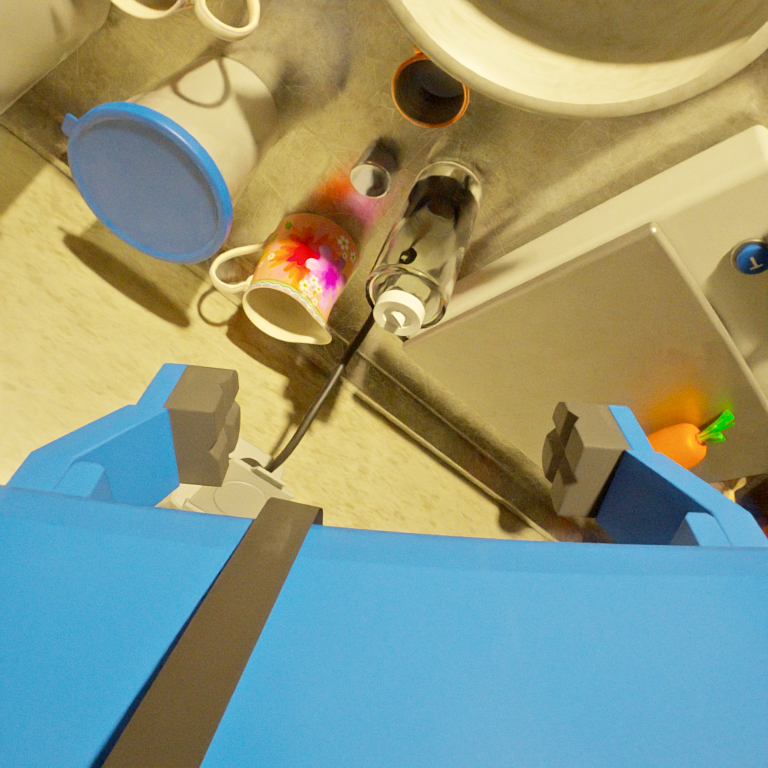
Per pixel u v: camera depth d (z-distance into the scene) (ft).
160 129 0.981
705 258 1.078
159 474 0.309
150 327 1.613
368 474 2.014
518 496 2.471
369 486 2.002
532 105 0.857
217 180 1.065
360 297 1.818
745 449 1.453
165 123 0.976
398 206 1.471
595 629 0.173
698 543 0.246
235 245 1.785
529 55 0.883
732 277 1.090
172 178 1.089
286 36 1.144
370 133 1.307
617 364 1.354
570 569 0.195
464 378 1.595
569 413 0.343
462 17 0.856
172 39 1.210
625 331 1.257
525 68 0.871
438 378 1.633
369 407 2.103
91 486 0.235
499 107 1.155
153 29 1.197
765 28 0.642
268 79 1.250
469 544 0.204
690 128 1.045
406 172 1.373
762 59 0.884
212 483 0.331
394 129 1.279
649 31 0.829
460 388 1.640
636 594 0.187
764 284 1.073
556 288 1.221
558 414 0.360
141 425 0.284
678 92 0.757
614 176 1.201
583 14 0.884
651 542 0.306
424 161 1.331
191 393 0.313
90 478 0.239
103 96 1.404
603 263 1.124
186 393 0.313
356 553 0.193
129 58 1.281
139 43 1.238
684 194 1.001
